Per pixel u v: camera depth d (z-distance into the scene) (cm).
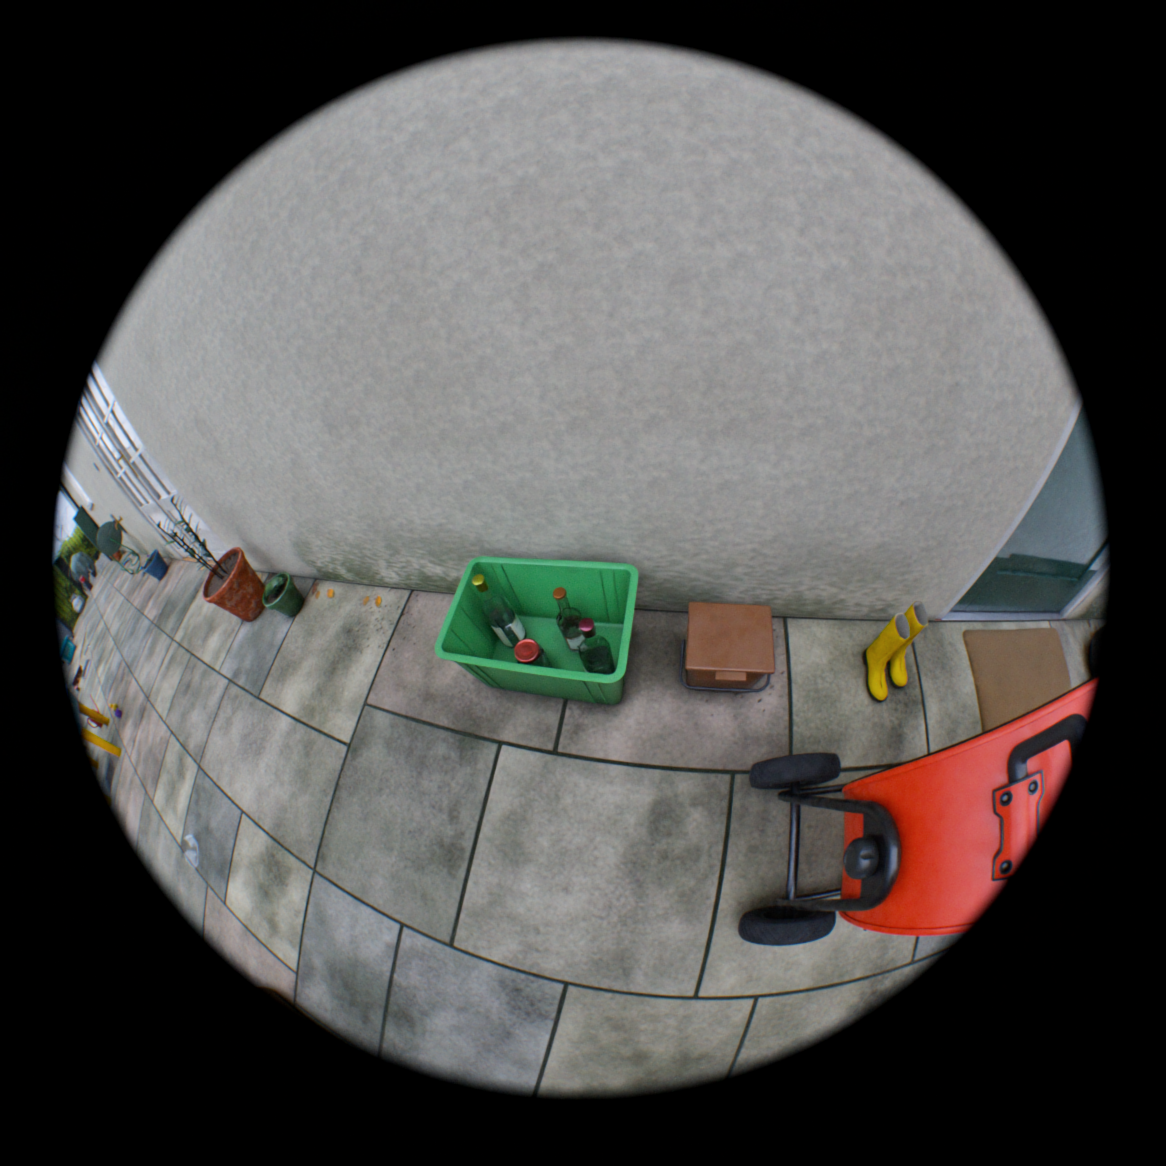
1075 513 41.1
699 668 79.2
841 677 87.0
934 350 36.0
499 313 51.0
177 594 171.2
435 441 74.9
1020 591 69.7
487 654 106.6
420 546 108.3
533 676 85.0
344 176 29.2
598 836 75.6
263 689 113.5
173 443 85.7
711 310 45.0
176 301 40.4
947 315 30.4
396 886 69.8
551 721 95.6
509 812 81.8
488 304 49.8
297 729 101.8
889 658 77.2
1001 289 20.9
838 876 56.2
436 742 95.6
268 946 49.6
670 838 72.6
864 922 25.1
